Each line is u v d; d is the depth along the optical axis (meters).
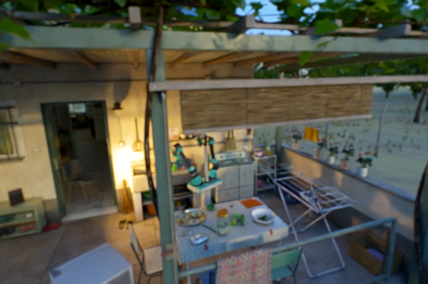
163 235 1.573
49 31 1.181
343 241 3.458
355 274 2.868
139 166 4.396
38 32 1.169
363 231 3.377
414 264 2.617
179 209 4.383
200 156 4.768
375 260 2.826
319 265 3.023
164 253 1.577
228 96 1.470
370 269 2.906
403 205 2.819
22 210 3.970
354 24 1.939
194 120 1.431
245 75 4.737
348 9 1.637
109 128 4.155
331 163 3.917
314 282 2.771
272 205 4.522
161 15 1.279
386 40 1.835
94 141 10.275
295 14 1.591
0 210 3.629
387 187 3.030
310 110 1.672
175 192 4.404
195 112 1.425
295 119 1.659
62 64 3.769
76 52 2.500
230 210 2.967
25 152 3.833
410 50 1.929
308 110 1.668
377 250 3.132
